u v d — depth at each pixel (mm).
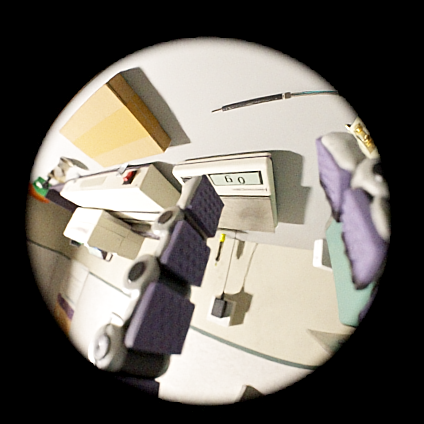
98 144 265
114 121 207
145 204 359
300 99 148
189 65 147
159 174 334
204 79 158
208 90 169
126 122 204
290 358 431
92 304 861
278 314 504
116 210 482
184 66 148
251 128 200
